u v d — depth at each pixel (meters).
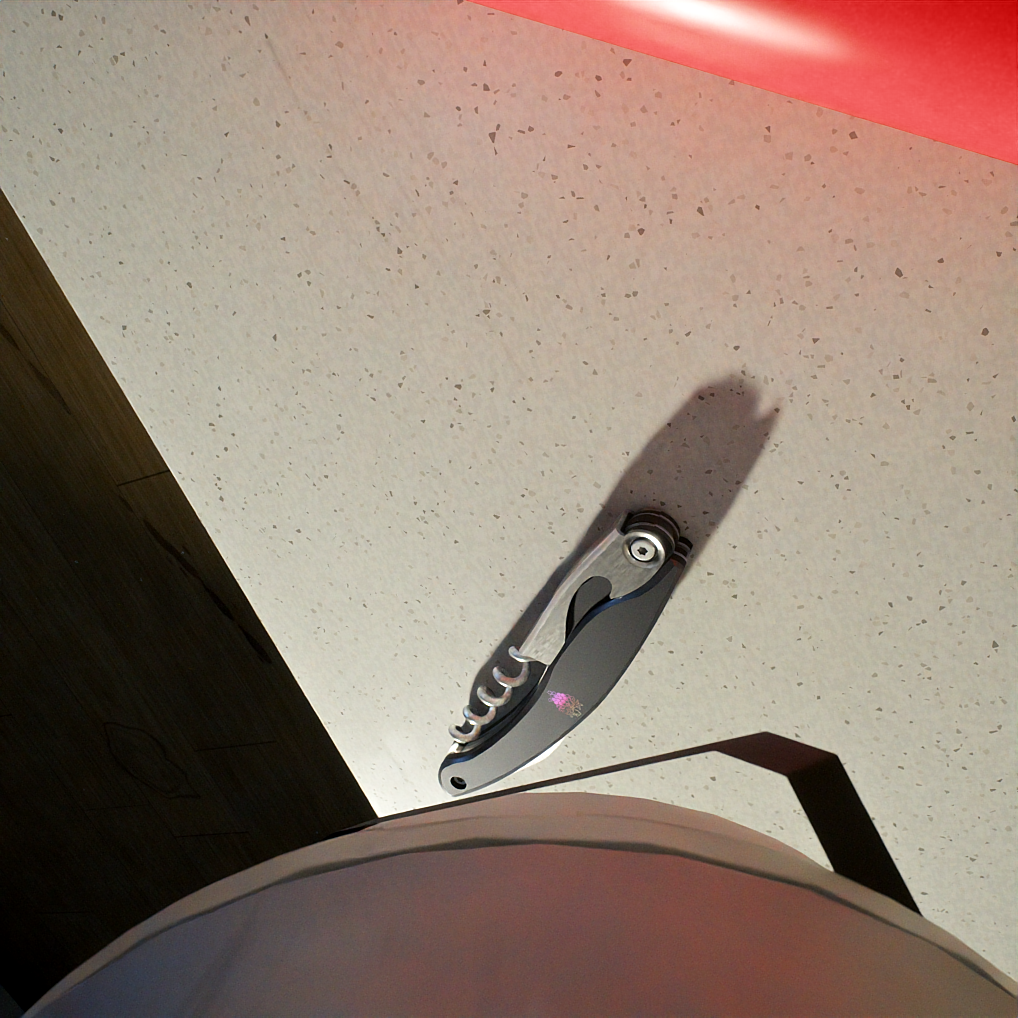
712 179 0.220
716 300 0.233
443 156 0.236
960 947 0.053
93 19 0.247
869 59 0.154
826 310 0.226
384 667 0.326
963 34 0.146
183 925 0.051
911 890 0.303
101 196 0.271
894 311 0.222
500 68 0.223
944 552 0.246
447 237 0.246
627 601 0.267
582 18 0.170
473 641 0.309
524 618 0.298
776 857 0.054
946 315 0.219
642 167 0.224
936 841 0.291
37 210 0.280
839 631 0.266
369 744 0.347
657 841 0.052
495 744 0.309
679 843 0.052
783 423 0.243
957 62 0.149
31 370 1.521
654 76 0.214
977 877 0.293
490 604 0.299
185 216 0.266
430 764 0.342
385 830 0.055
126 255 0.278
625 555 0.261
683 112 0.215
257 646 1.667
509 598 0.296
